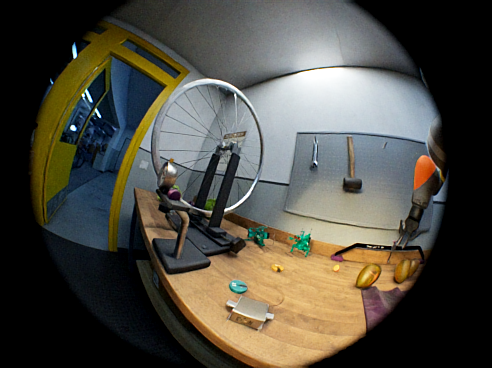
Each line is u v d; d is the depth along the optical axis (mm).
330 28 291
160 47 750
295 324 69
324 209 503
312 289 169
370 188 371
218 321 79
